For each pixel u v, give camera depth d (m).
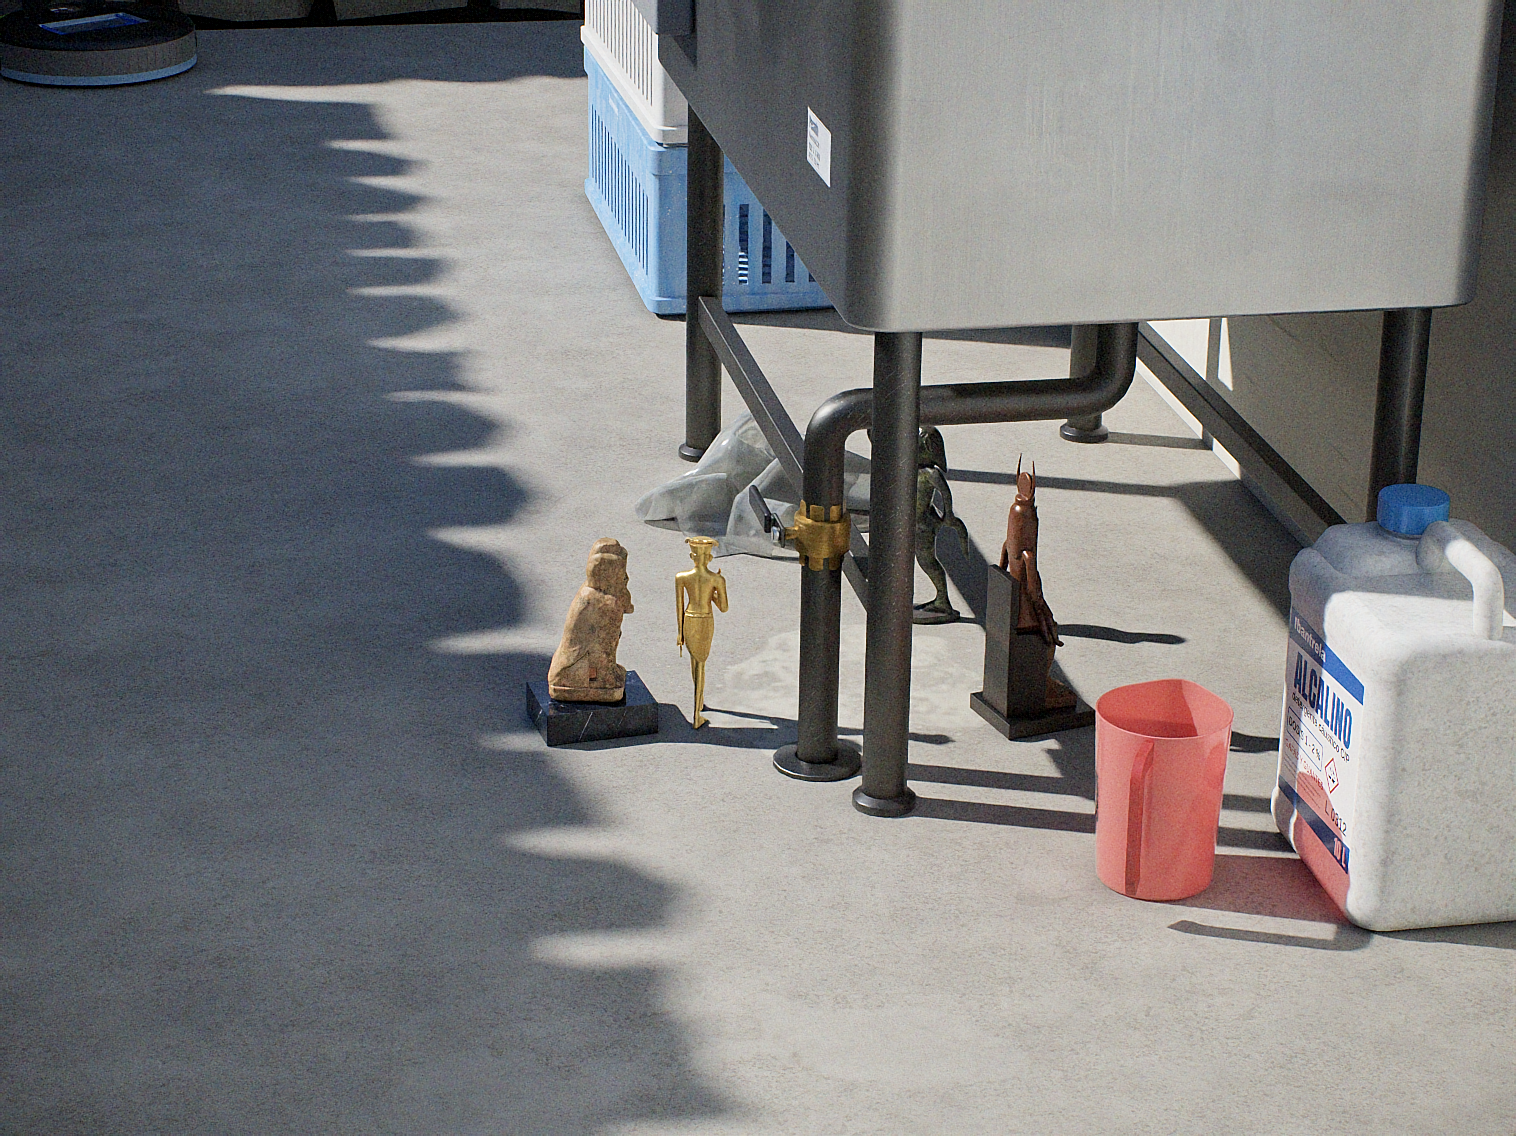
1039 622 2.946
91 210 4.545
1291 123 2.618
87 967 2.537
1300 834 2.720
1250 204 2.637
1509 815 2.597
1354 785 2.595
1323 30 2.595
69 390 3.824
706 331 3.523
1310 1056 2.439
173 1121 2.329
